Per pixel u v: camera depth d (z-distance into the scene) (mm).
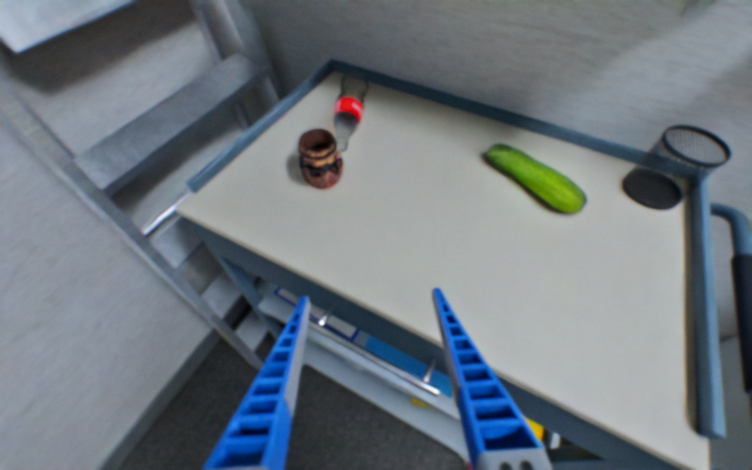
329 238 479
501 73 622
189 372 1194
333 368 1073
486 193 533
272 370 165
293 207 511
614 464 432
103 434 962
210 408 1149
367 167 563
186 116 654
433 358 449
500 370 379
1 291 611
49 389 765
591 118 605
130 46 644
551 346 394
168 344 1059
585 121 614
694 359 388
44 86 555
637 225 499
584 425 380
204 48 782
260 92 979
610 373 378
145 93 703
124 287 837
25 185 583
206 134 880
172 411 1143
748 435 667
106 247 756
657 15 468
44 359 729
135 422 1054
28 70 530
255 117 1015
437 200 523
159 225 859
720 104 506
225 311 891
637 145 602
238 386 1190
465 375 158
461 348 175
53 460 847
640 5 468
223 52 777
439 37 628
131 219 784
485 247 474
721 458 700
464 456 986
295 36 778
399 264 456
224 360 1241
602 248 475
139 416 1063
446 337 174
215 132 903
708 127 533
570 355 389
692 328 409
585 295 433
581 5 498
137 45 654
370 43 702
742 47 451
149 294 916
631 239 485
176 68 741
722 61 470
